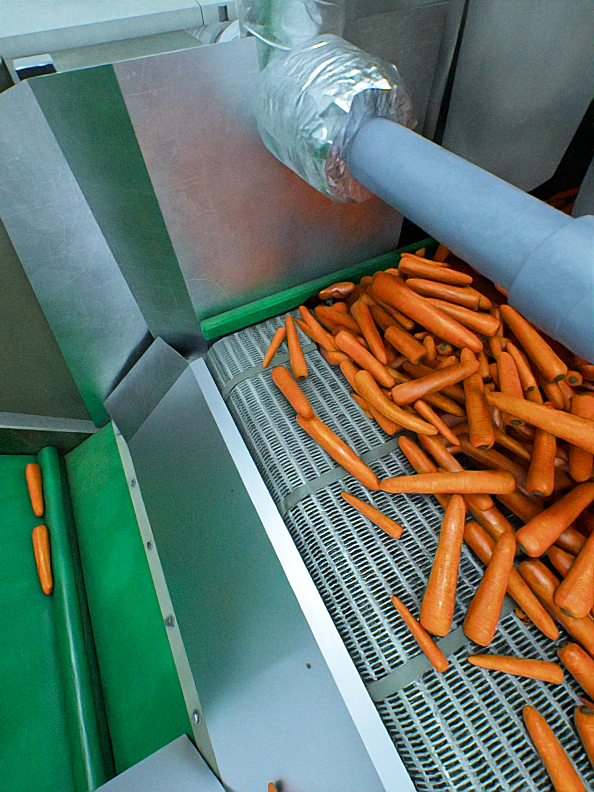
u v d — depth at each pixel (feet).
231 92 1.645
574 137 5.144
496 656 1.445
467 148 1.940
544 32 1.459
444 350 2.186
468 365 1.884
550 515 1.546
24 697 2.086
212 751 1.905
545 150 1.696
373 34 1.736
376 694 1.493
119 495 2.876
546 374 1.932
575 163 5.572
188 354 2.867
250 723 1.773
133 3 5.002
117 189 1.854
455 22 1.905
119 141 1.646
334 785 1.481
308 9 1.446
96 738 2.057
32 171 1.786
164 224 1.935
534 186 1.825
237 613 1.944
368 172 1.394
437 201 1.169
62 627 2.352
